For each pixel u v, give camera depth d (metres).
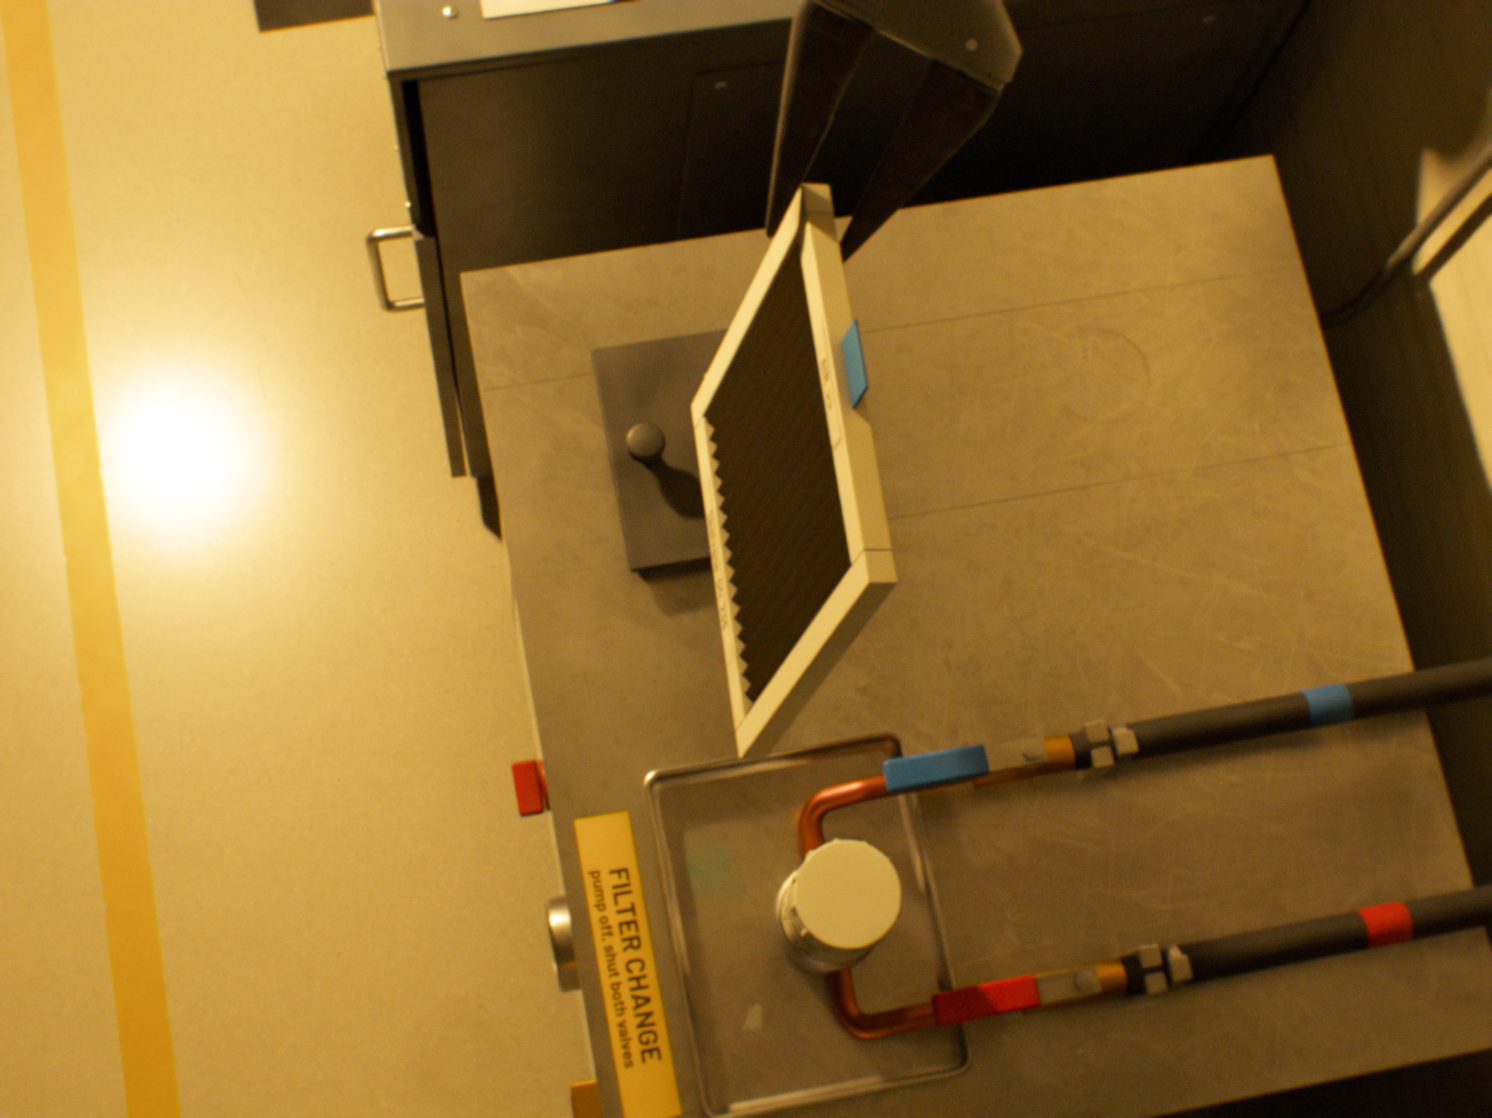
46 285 2.513
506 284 1.598
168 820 2.361
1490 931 1.827
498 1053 2.324
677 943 1.458
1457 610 1.791
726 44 1.602
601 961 1.471
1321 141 1.906
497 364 1.580
